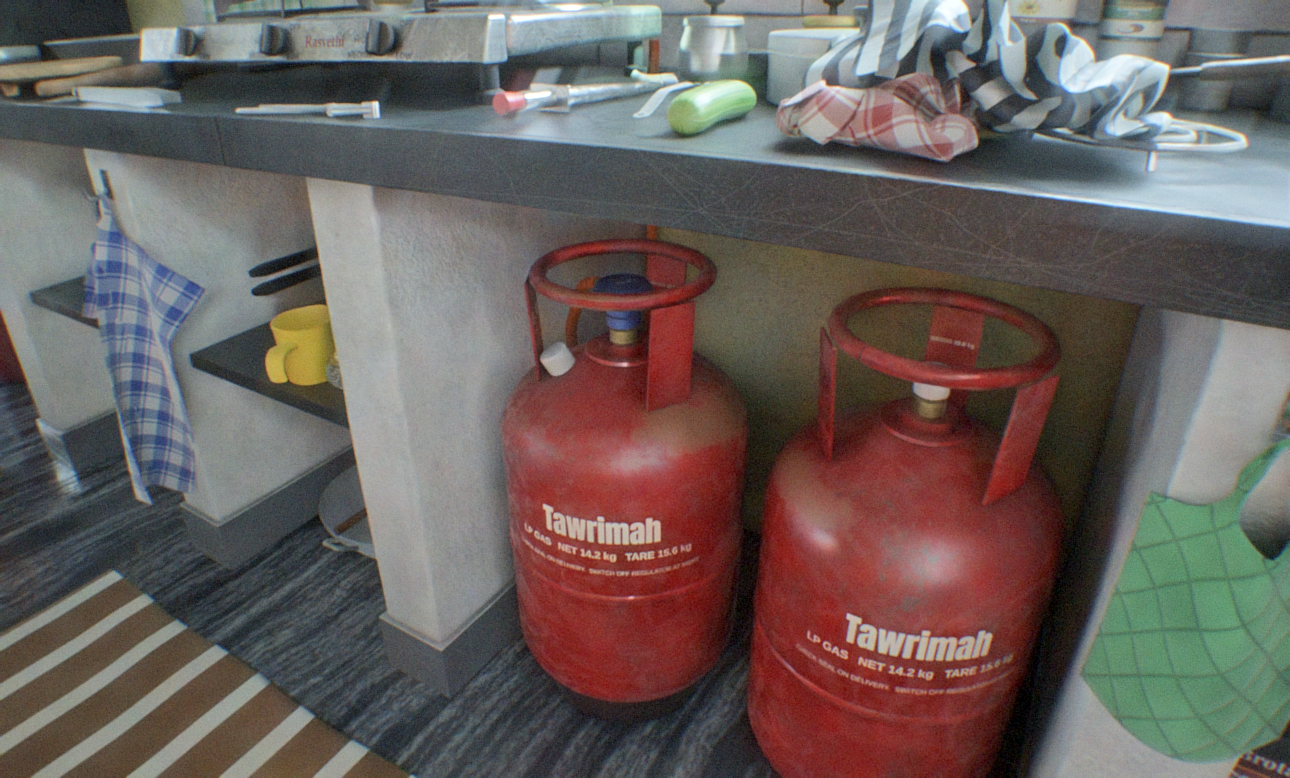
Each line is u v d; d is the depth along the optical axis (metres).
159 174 1.137
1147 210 0.434
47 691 1.127
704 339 1.377
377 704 1.123
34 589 1.339
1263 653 0.481
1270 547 0.489
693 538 0.920
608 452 0.864
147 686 1.141
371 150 0.752
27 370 1.632
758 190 0.560
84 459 1.700
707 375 0.965
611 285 0.913
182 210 1.181
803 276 1.233
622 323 0.927
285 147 0.821
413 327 0.920
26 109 1.120
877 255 0.531
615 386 0.907
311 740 1.057
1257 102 0.836
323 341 1.115
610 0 1.031
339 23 0.918
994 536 0.697
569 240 1.158
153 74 1.262
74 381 1.656
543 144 0.643
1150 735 0.531
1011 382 0.651
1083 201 0.451
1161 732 0.523
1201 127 0.576
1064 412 1.093
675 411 0.894
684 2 1.154
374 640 1.240
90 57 1.427
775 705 0.872
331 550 1.446
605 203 0.633
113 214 1.150
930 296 0.826
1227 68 0.623
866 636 0.737
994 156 0.569
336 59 0.928
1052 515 0.735
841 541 0.730
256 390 1.165
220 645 1.225
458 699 1.132
